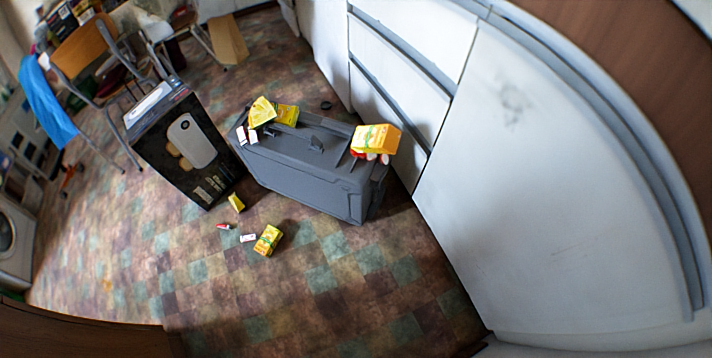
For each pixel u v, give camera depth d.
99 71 0.812
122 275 0.647
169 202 0.843
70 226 0.715
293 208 0.846
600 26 0.110
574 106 0.184
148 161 0.503
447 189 0.531
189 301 0.644
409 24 0.400
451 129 0.433
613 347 0.156
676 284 0.068
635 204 0.133
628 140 0.136
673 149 0.077
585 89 0.170
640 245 0.128
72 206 0.786
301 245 0.777
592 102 0.168
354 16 0.584
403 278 0.723
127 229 0.760
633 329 0.118
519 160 0.300
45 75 0.260
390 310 0.671
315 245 0.778
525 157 0.286
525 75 0.232
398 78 0.539
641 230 0.127
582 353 0.218
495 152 0.344
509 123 0.293
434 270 0.734
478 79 0.314
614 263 0.166
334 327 0.642
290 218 0.826
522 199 0.317
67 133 0.478
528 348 0.376
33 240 0.560
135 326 0.392
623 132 0.140
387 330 0.637
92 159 0.983
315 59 1.264
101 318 0.513
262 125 0.553
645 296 0.112
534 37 0.216
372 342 0.618
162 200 0.846
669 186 0.092
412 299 0.687
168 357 0.446
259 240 0.740
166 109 0.487
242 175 0.909
